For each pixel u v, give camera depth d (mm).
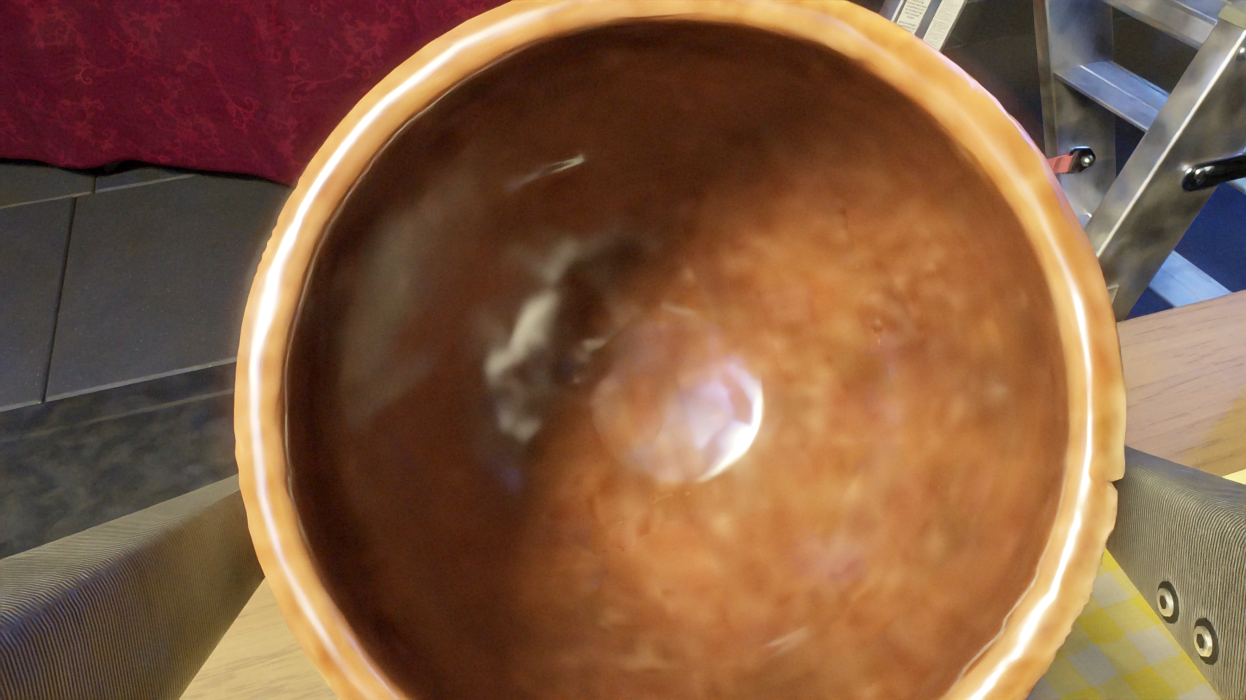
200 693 351
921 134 96
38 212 2030
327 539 94
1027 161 83
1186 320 503
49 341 1712
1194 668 352
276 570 84
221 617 94
